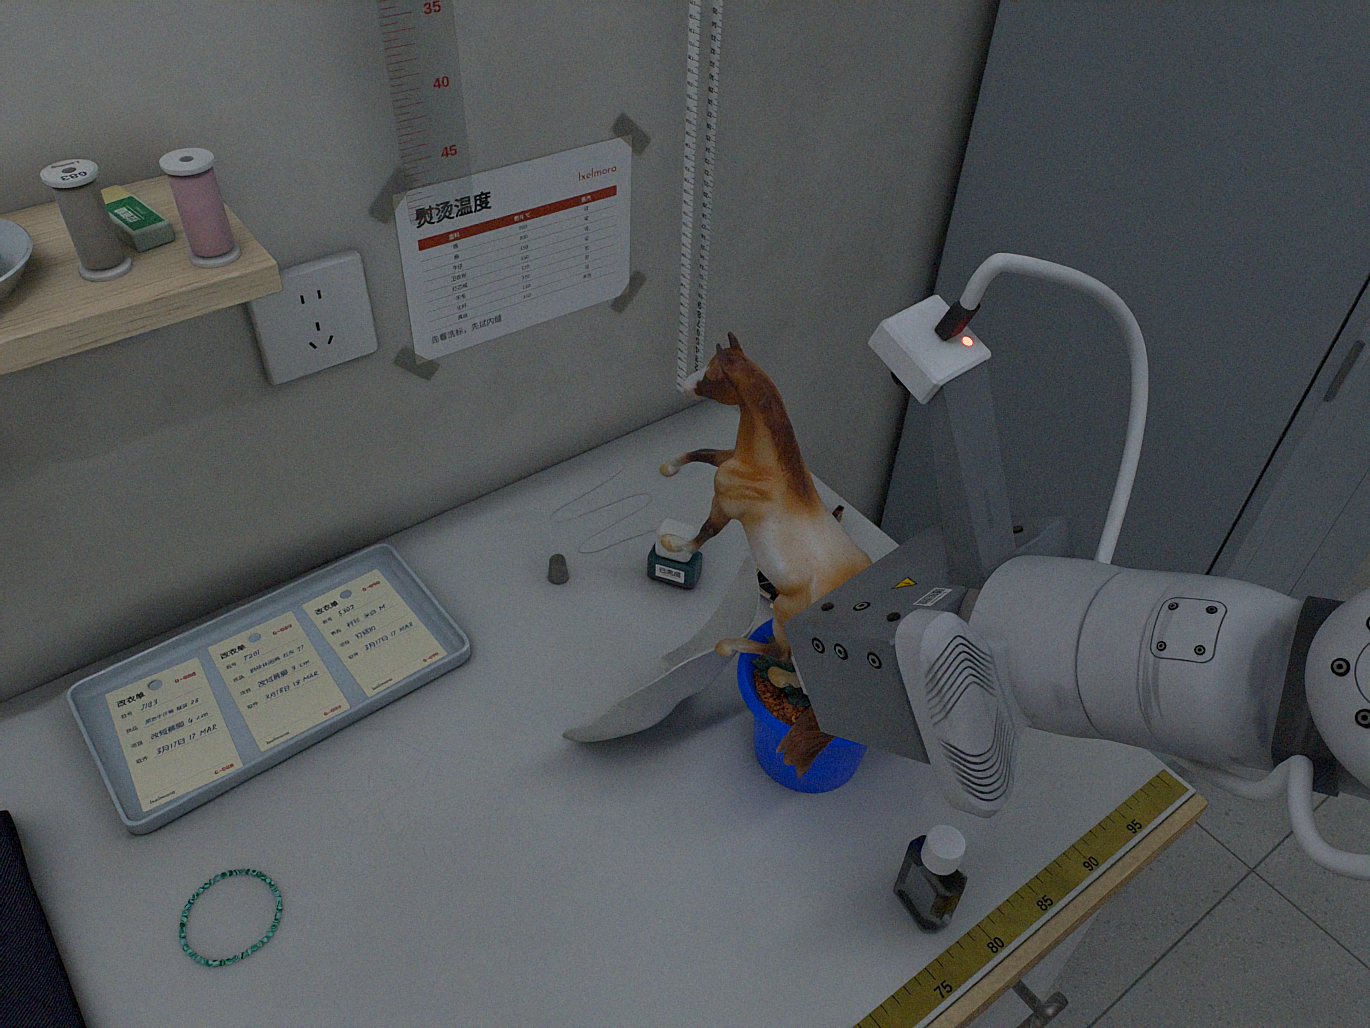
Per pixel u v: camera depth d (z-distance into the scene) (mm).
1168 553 1112
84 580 799
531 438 1000
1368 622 311
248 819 749
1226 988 1449
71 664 835
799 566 555
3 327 539
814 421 1275
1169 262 982
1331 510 1196
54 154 623
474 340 890
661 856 740
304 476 867
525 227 855
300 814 754
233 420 797
